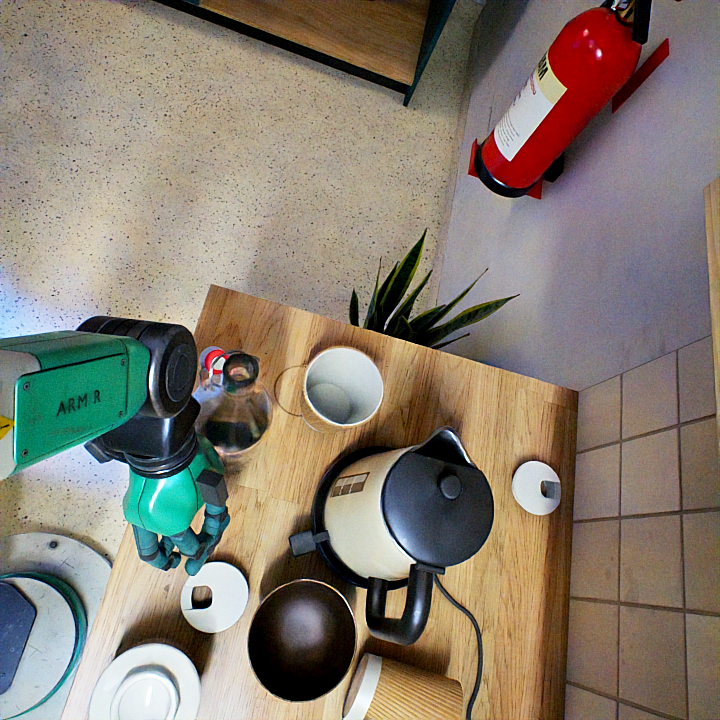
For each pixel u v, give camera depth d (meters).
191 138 1.940
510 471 0.826
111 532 1.472
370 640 0.699
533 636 0.753
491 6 2.300
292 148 2.035
